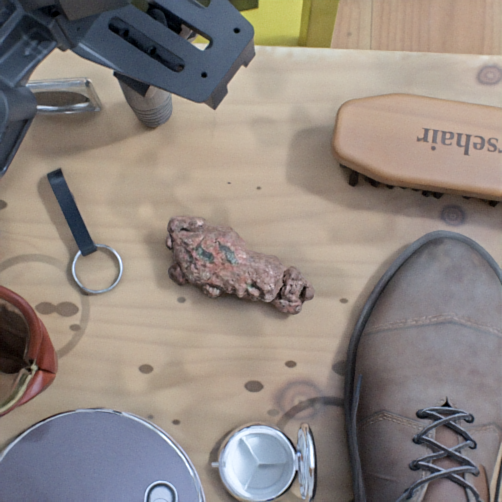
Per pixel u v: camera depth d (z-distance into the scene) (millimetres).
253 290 639
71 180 676
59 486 626
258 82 683
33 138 680
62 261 668
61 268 667
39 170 677
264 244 668
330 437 649
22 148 679
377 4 1465
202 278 640
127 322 662
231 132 679
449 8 1463
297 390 653
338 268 664
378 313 633
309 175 674
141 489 625
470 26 1458
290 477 633
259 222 670
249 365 656
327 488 644
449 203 670
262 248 667
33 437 630
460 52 1453
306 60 685
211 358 657
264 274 636
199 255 637
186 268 644
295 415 651
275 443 646
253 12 1310
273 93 682
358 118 633
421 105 634
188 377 656
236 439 637
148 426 630
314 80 683
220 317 661
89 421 631
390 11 1463
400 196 671
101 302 664
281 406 652
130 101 617
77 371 657
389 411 600
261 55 686
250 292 639
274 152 676
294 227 669
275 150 677
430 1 1465
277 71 684
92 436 630
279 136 678
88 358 659
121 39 458
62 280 666
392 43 1456
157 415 653
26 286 666
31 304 664
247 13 1310
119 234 670
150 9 488
